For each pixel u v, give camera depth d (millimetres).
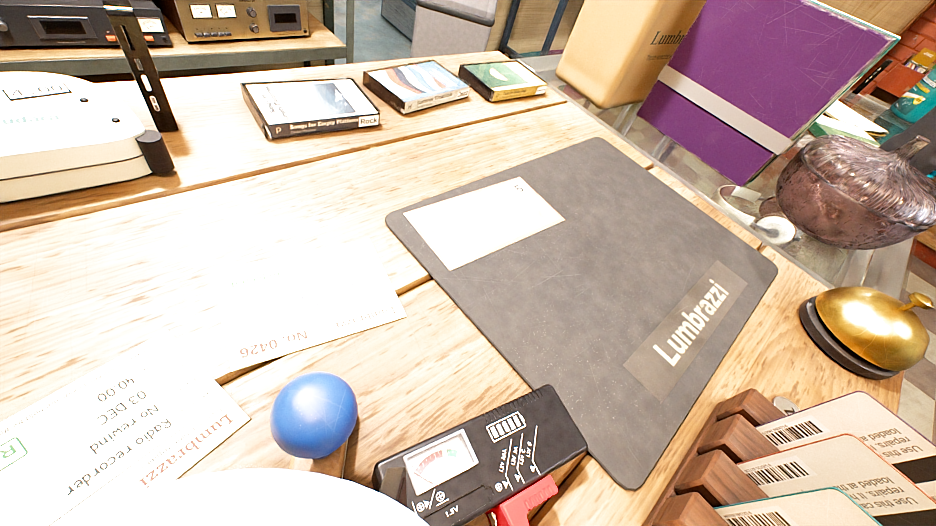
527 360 257
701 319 326
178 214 262
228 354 212
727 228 438
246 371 212
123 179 264
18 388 180
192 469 177
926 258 2657
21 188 234
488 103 482
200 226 260
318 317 239
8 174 225
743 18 449
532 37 2695
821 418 206
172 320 217
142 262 234
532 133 461
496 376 247
